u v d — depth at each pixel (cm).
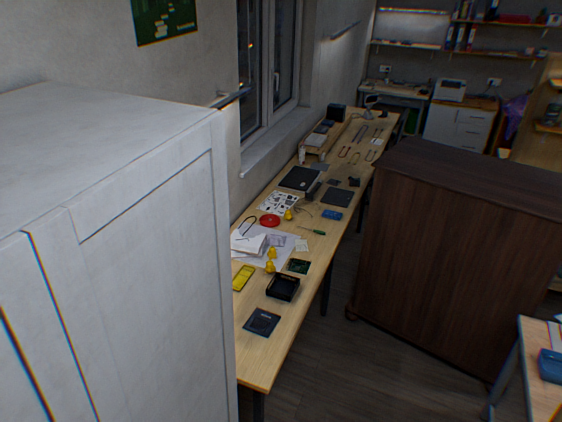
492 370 249.8
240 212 278.6
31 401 66.9
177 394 116.8
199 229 106.3
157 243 89.8
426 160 240.3
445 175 224.7
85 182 70.1
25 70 114.5
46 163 75.7
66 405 73.6
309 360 278.4
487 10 504.1
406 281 259.4
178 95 182.6
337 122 406.0
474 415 248.9
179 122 94.9
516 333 229.6
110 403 86.0
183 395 120.8
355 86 544.7
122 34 144.2
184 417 125.1
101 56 137.8
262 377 173.3
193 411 130.6
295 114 357.9
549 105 291.5
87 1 128.1
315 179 322.6
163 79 170.5
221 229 117.0
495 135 517.4
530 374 180.7
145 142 84.8
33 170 73.2
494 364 247.1
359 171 337.0
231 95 205.8
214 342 133.7
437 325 259.8
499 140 563.6
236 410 171.4
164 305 98.7
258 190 300.6
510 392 262.6
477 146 543.0
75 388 74.7
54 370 68.8
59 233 63.1
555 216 192.0
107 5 135.5
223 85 217.9
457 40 507.5
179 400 119.0
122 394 89.3
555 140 311.7
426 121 551.7
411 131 577.6
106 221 72.1
